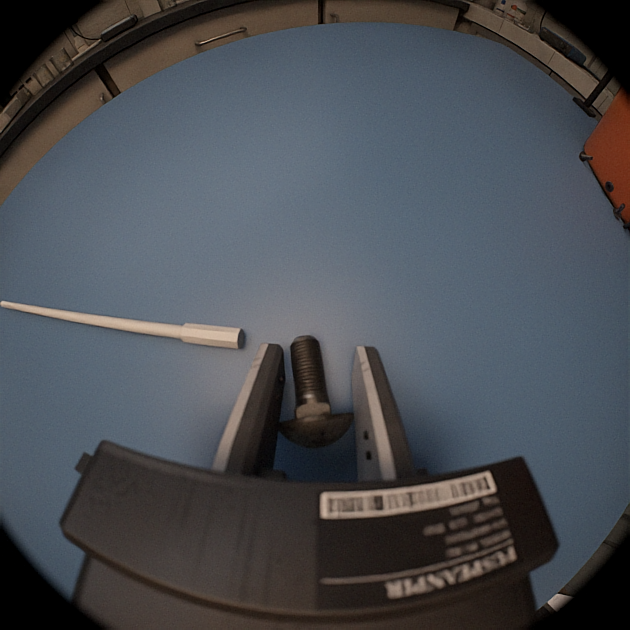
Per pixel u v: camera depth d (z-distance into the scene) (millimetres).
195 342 109
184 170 144
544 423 101
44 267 131
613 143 105
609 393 101
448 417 106
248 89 170
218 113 161
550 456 96
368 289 121
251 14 276
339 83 169
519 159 149
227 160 144
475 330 115
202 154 147
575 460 92
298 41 207
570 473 90
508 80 202
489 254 126
